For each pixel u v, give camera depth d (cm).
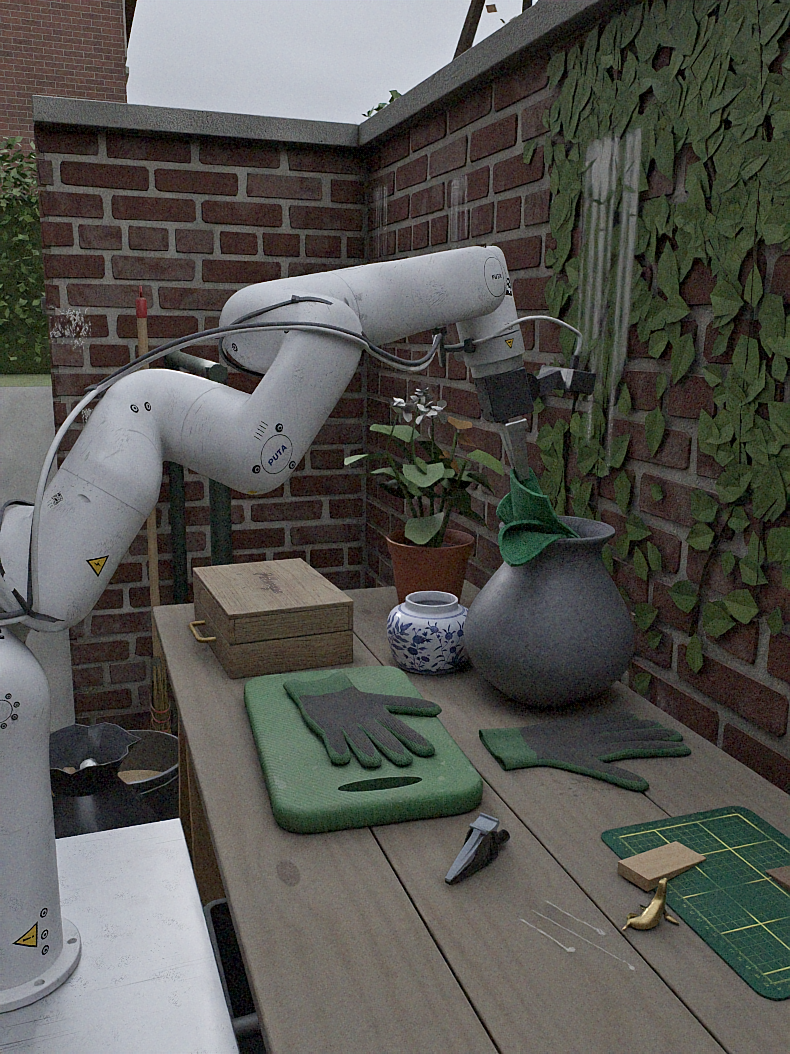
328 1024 64.2
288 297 80.7
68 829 166.4
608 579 115.3
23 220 705.1
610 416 141.7
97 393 78.8
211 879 143.8
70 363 233.1
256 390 76.7
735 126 110.1
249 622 125.0
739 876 81.8
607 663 111.1
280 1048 62.0
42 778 76.7
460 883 80.6
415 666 127.8
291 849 85.4
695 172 117.9
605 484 143.5
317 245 247.4
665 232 124.3
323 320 78.8
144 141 227.8
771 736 111.9
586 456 147.3
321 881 80.6
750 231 109.0
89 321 232.6
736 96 109.5
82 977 80.1
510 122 166.5
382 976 69.0
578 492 150.7
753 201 108.0
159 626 147.2
